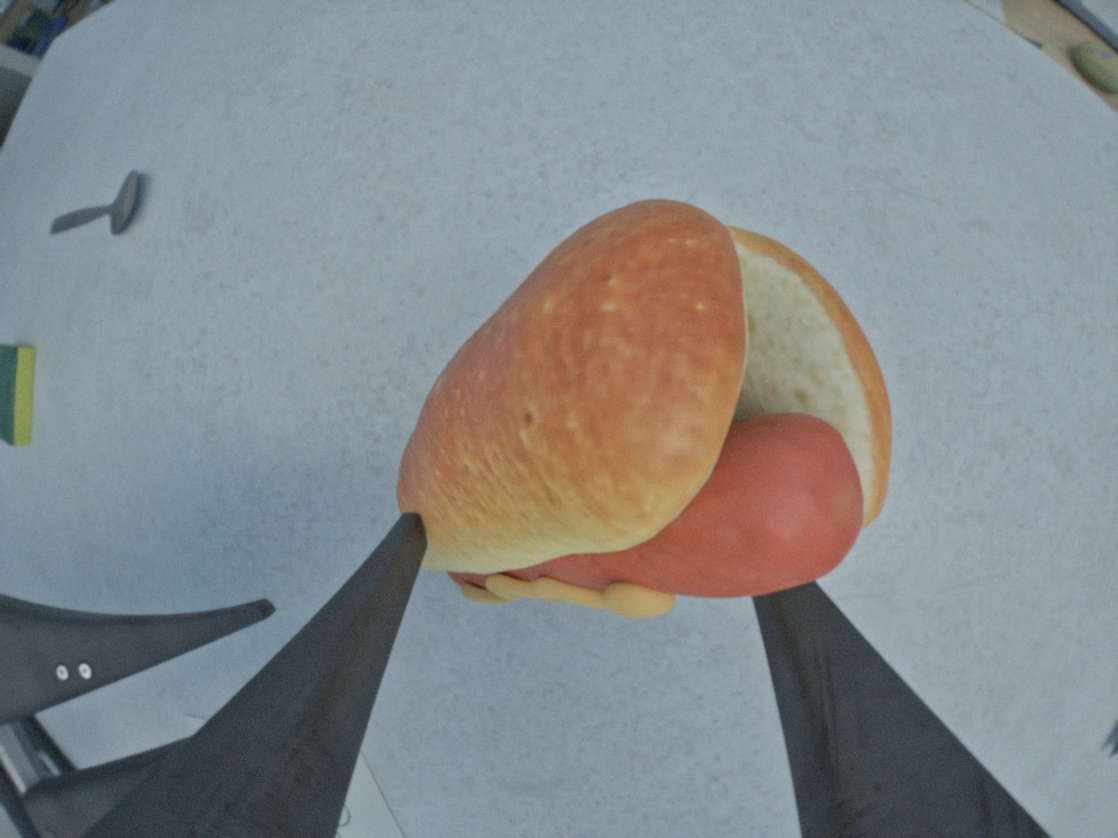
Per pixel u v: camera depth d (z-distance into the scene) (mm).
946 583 165
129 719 258
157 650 78
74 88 259
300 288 207
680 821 188
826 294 54
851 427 51
